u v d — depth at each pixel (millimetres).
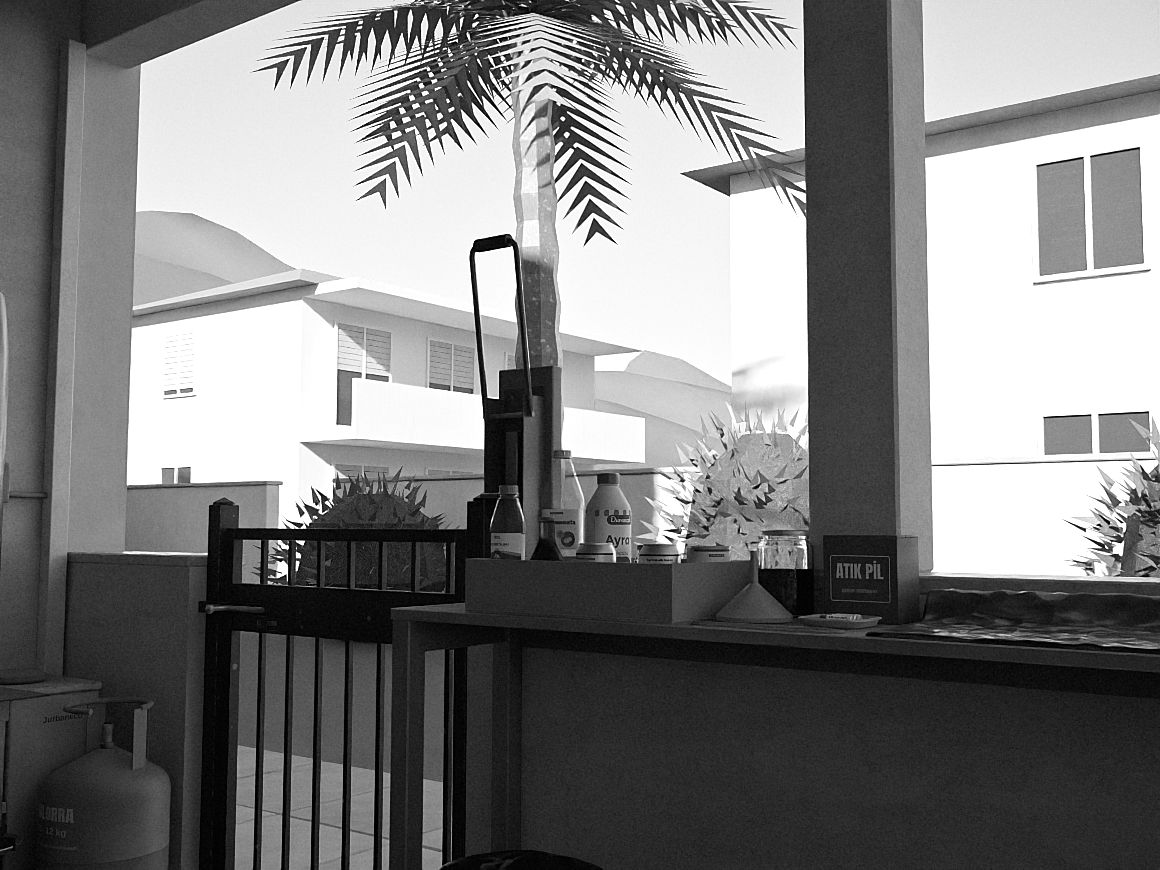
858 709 1902
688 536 8653
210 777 2959
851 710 1909
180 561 3002
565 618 1861
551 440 2264
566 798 2237
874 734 1883
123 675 3126
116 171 3538
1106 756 1677
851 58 1984
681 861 2079
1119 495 8352
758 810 1996
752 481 8228
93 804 2702
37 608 3281
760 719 2005
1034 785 1733
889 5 1953
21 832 2864
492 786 2280
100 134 3501
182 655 2978
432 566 10692
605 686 2200
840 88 1992
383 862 3560
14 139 3286
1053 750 1720
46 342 3336
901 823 1848
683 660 2103
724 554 1944
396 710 2067
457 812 2483
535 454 2249
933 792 1821
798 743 1961
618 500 2079
